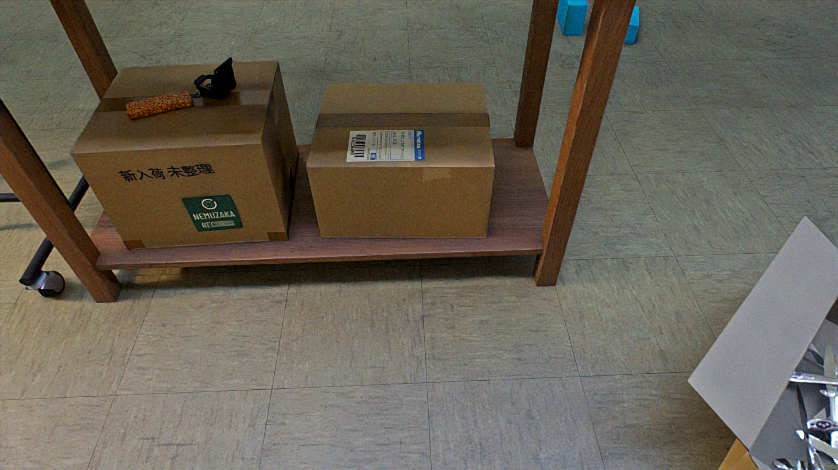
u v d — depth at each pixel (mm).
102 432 988
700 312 1160
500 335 1124
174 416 1008
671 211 1376
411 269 1251
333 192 1063
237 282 1228
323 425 993
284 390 1042
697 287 1207
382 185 1048
